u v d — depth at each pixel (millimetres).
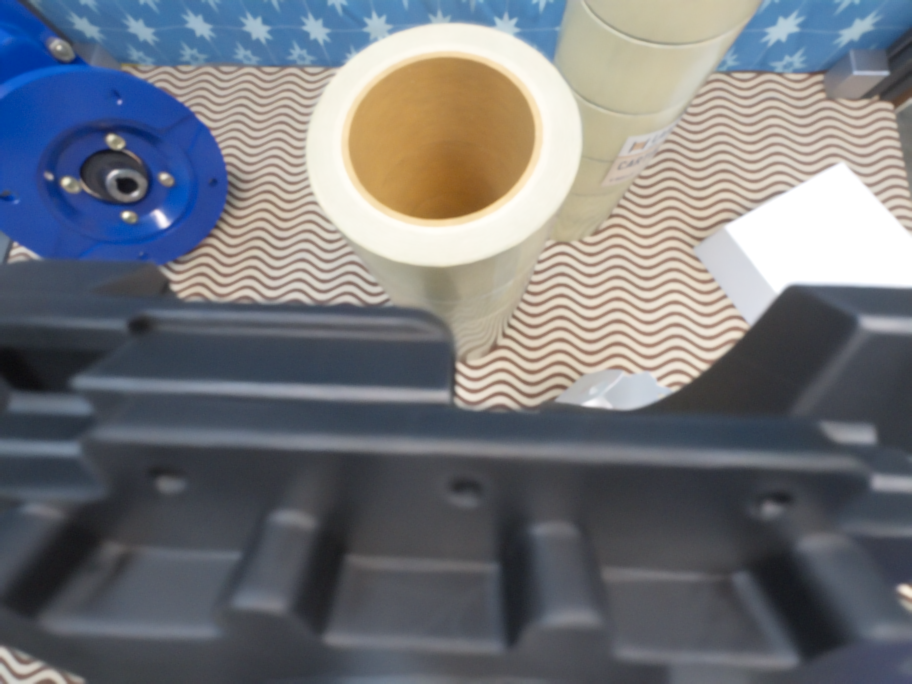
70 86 272
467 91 160
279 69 509
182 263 457
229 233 461
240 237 459
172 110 335
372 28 449
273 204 466
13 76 273
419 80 155
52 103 270
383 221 132
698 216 427
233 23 458
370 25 446
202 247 460
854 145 434
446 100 167
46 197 303
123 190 353
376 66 147
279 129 489
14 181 278
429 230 130
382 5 425
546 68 141
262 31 465
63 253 335
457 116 175
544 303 417
